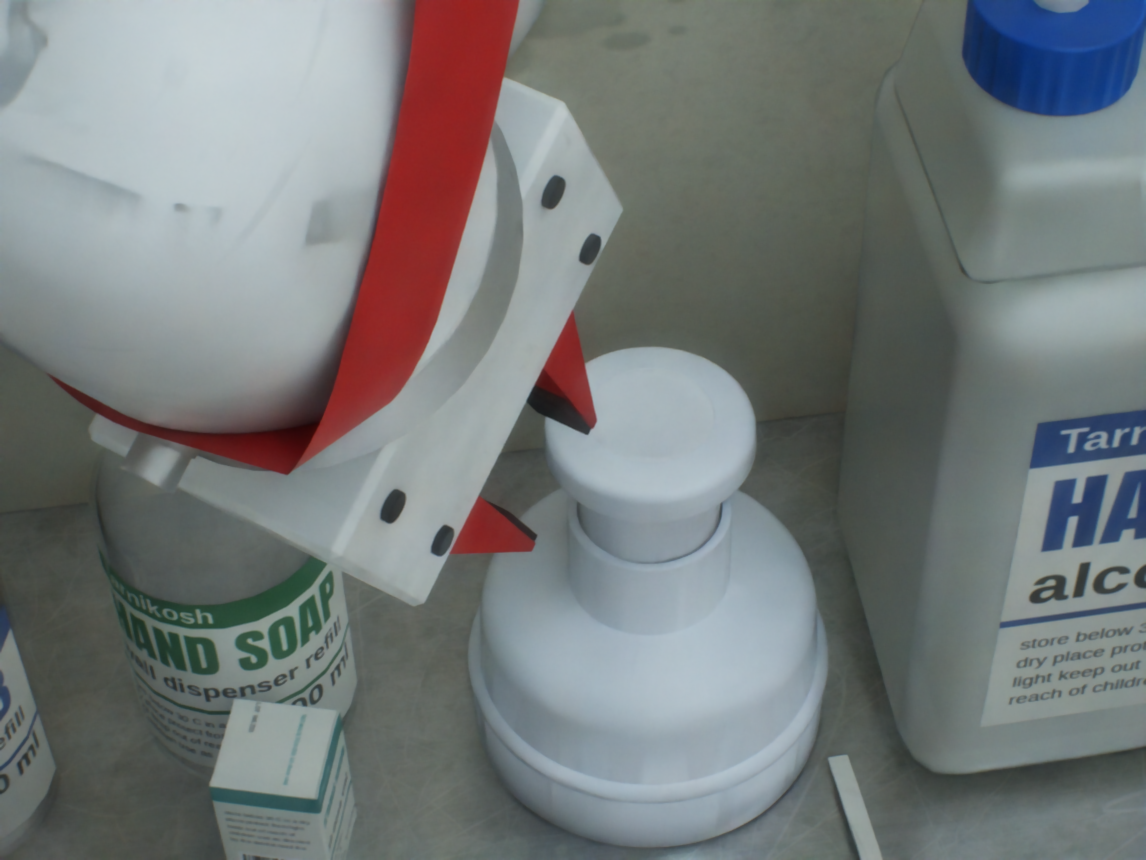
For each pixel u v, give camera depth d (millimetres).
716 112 799
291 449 352
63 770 780
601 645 727
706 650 726
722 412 692
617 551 707
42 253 294
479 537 531
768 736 742
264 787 706
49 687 803
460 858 756
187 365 311
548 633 733
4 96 291
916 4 777
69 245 293
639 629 726
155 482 377
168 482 378
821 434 876
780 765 754
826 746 783
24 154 291
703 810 746
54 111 290
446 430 423
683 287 857
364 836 762
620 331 869
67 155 290
